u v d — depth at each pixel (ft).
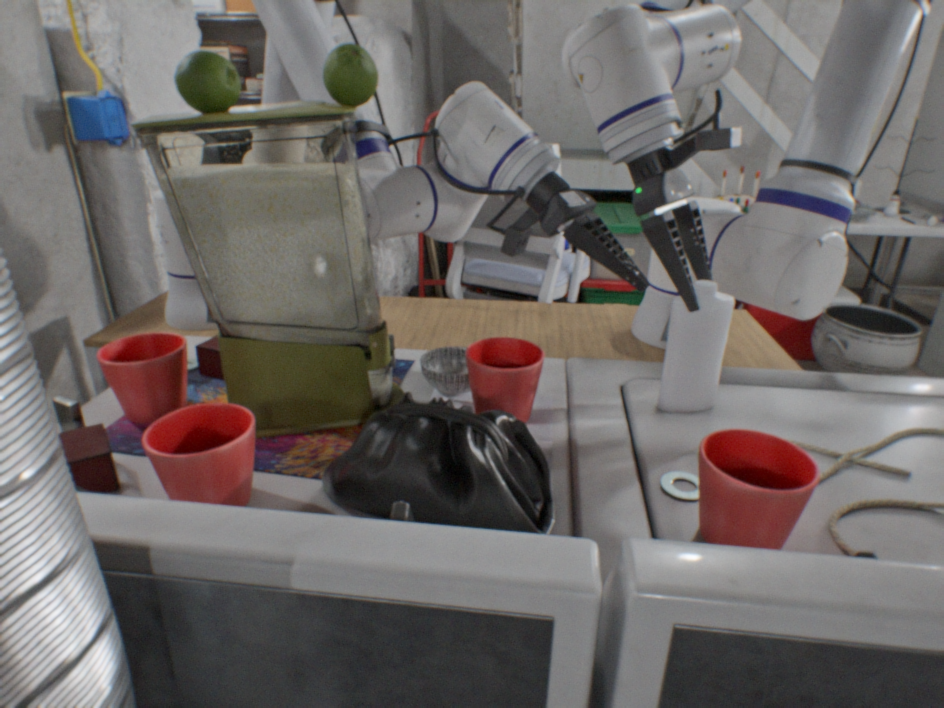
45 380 5.031
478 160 2.861
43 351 4.993
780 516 1.817
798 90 13.417
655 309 4.255
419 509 2.040
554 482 2.375
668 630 1.121
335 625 1.211
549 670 1.191
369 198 2.746
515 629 1.157
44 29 4.954
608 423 2.762
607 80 2.478
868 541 2.048
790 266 3.412
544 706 1.229
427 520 2.054
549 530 2.069
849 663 1.091
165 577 1.219
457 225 3.227
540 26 8.681
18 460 0.793
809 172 3.455
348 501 2.174
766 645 1.098
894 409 2.882
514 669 1.199
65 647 0.892
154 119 2.129
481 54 13.904
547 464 2.229
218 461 2.008
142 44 5.082
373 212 2.765
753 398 2.967
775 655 1.105
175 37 5.516
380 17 10.825
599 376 3.200
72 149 5.332
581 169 11.767
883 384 3.152
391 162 2.931
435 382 2.953
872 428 2.721
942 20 12.606
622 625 1.152
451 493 1.992
